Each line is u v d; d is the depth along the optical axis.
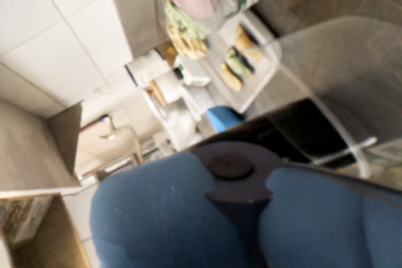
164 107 1.225
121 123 2.232
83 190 5.167
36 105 1.303
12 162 0.918
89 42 1.029
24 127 1.166
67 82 1.234
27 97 1.198
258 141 0.398
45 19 0.823
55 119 1.501
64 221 2.831
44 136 1.334
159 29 1.074
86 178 4.019
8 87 1.063
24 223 2.554
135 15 0.948
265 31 0.427
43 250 2.816
